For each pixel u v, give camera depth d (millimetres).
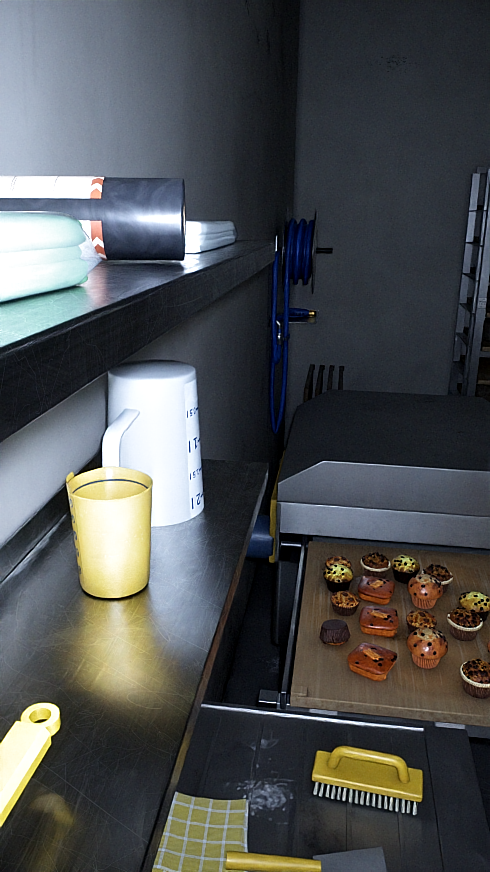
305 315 3753
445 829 1047
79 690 587
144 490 754
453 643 1555
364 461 1941
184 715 560
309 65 4286
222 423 2225
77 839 445
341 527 1997
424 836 1039
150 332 375
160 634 668
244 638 3012
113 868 425
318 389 4172
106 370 307
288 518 2013
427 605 1680
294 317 3660
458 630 1556
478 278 3988
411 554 1963
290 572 2068
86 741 530
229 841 1016
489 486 1892
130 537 706
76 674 607
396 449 2044
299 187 4527
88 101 926
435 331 4689
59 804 471
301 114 4384
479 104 4212
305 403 2733
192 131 1549
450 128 4280
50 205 512
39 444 844
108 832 451
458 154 4321
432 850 1015
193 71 1520
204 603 723
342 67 4262
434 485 1914
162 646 650
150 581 764
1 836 445
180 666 621
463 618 1556
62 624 681
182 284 443
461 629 1543
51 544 843
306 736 1240
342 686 1408
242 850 1003
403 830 1047
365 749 1095
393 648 1534
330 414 2385
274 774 1155
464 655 1512
